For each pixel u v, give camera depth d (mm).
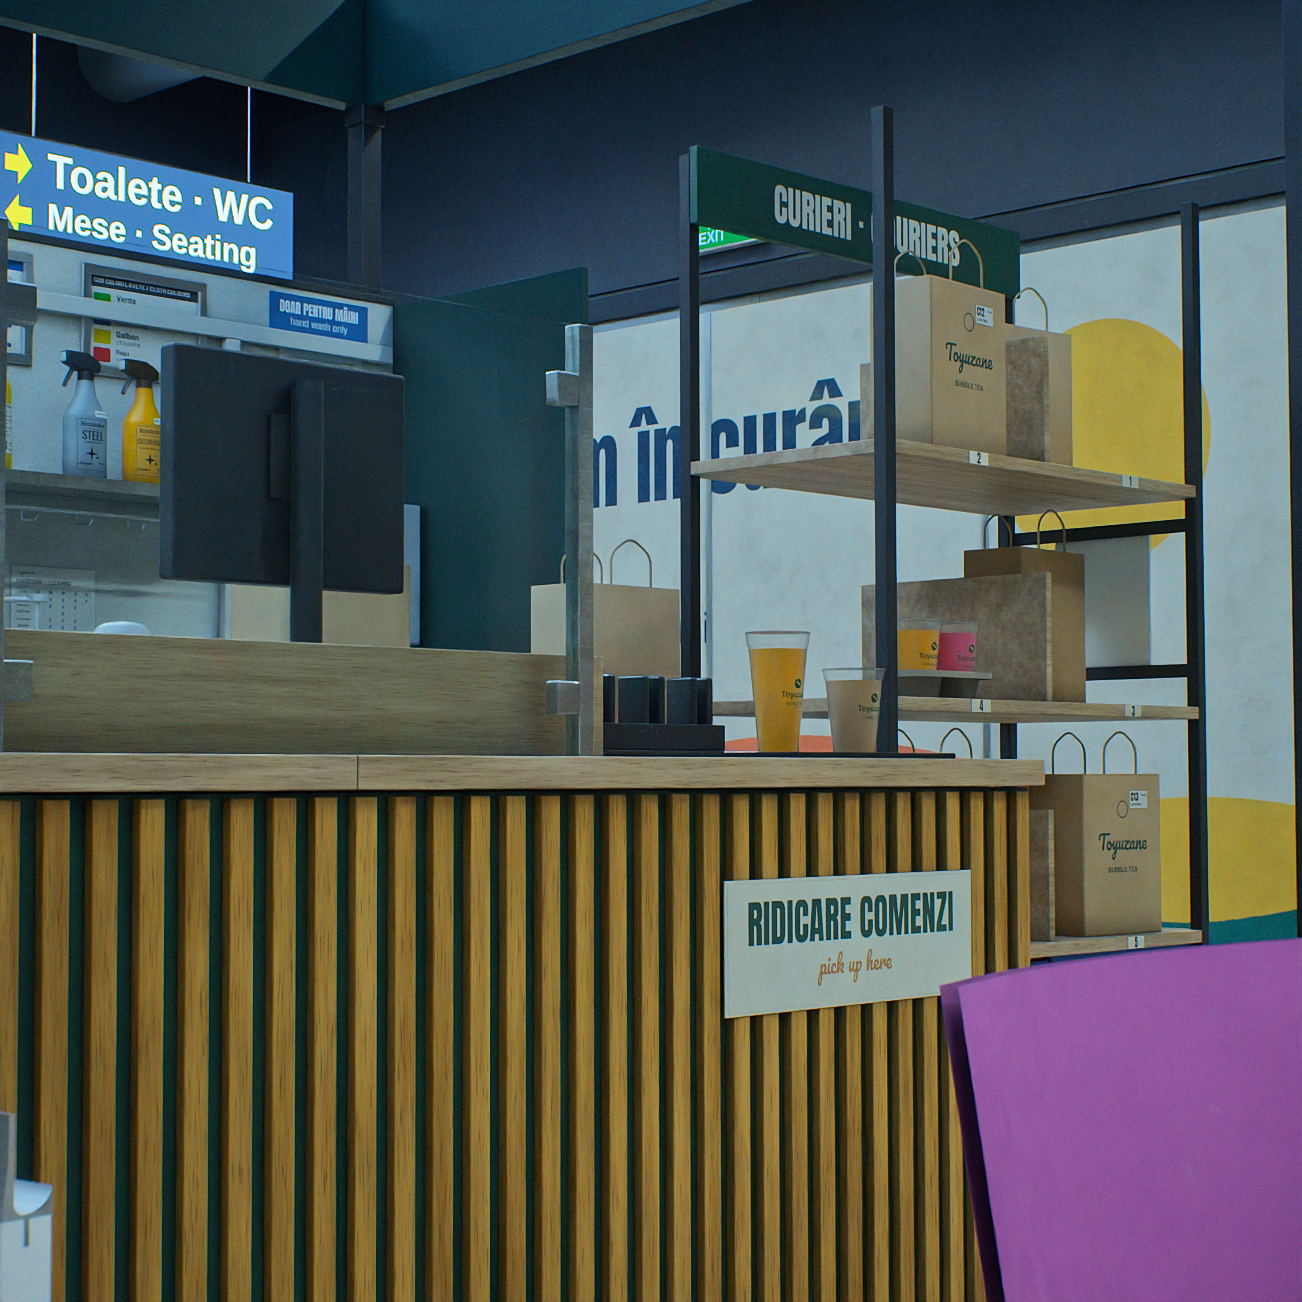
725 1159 3041
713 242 8008
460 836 2746
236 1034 2497
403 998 2658
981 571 4316
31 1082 2342
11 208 7829
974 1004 864
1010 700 3962
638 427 8273
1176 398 6797
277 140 9769
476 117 8926
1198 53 6796
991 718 4281
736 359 7968
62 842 2359
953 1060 855
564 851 2861
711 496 8024
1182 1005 1022
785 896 3113
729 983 3031
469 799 2741
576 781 2838
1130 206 6924
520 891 2788
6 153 7823
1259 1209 1032
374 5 6053
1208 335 6732
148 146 9484
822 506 7689
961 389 3950
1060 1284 887
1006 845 3490
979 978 897
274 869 2540
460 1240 2724
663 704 3272
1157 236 6858
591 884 2870
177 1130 2456
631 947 2936
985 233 4628
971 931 3400
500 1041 2773
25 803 2348
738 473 4022
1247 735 6605
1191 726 4379
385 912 2664
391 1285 2638
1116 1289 930
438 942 2697
